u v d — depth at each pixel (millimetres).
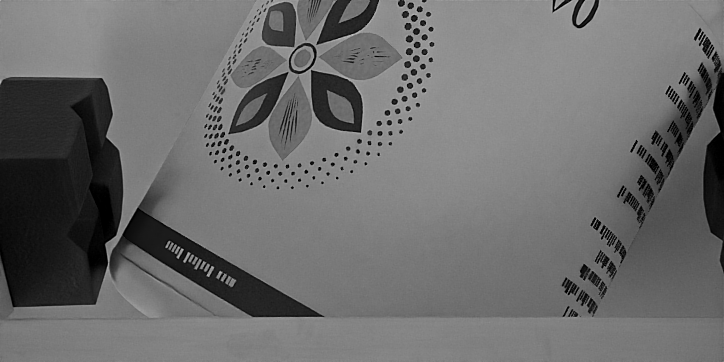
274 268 115
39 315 164
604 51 119
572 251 122
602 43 118
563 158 118
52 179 119
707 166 135
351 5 120
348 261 114
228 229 118
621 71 120
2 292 125
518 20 117
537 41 117
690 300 159
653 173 128
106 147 136
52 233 122
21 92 126
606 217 124
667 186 161
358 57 118
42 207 120
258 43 126
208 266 118
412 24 117
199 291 117
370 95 117
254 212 117
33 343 84
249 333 84
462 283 116
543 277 120
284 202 117
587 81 118
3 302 126
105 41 169
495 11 117
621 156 122
